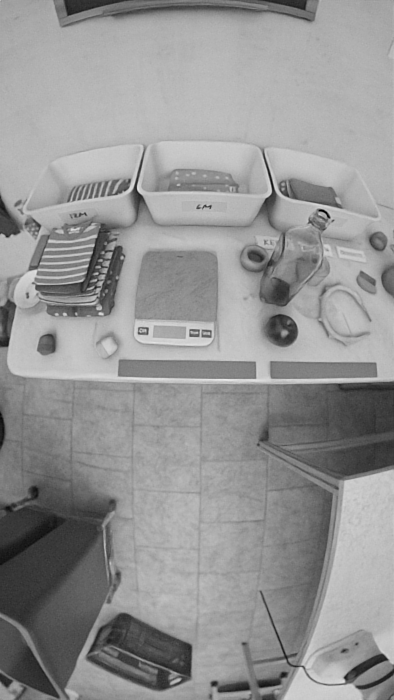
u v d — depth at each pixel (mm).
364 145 424
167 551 1031
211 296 500
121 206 477
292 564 997
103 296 481
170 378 484
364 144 420
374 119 330
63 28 134
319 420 1174
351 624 298
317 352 495
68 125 413
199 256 521
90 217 504
